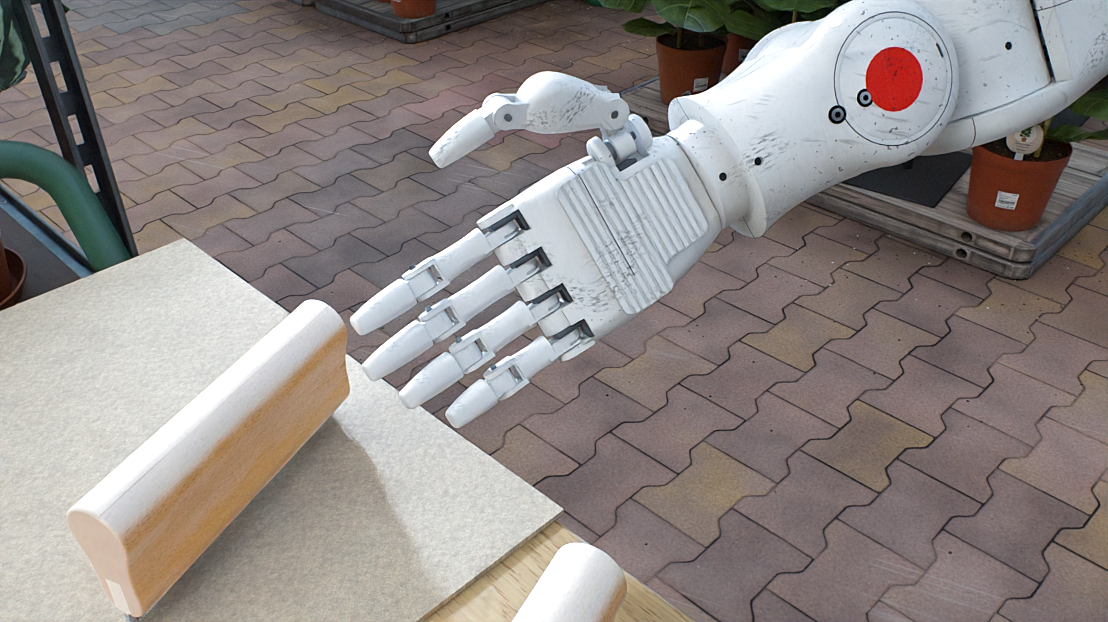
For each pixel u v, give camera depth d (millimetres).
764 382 1924
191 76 3356
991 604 1475
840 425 1815
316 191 2631
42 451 492
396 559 430
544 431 1815
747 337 2049
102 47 3617
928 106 440
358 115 3053
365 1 3753
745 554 1563
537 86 413
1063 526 1601
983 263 2238
